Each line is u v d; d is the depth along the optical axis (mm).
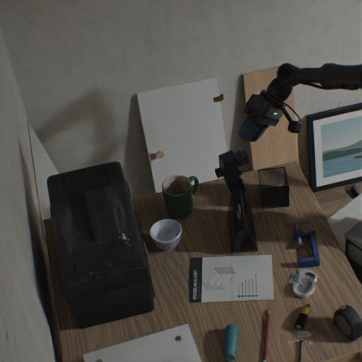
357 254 2102
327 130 3200
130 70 2847
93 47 2753
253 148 3125
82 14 2663
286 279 2050
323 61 3010
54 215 2050
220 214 2242
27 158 2494
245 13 2800
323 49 2974
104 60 2796
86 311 1956
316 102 3132
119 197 2071
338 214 2392
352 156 3292
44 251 2342
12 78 2626
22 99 2825
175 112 2964
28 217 2115
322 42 2953
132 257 1916
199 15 2764
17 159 2179
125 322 2003
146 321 1999
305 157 3309
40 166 2736
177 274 2099
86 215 2036
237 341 1905
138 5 2687
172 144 3023
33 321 1720
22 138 2481
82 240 1973
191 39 2819
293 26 2879
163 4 2706
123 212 2030
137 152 3095
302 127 3200
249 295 2022
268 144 3129
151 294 1974
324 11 2867
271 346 1907
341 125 3201
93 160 3073
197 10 2749
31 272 1893
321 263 2076
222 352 1909
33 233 2148
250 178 2335
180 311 2010
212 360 1896
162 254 2156
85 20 2680
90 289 1906
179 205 2205
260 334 1935
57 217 2041
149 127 2972
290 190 2282
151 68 2861
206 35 2822
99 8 2662
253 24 2836
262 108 1959
